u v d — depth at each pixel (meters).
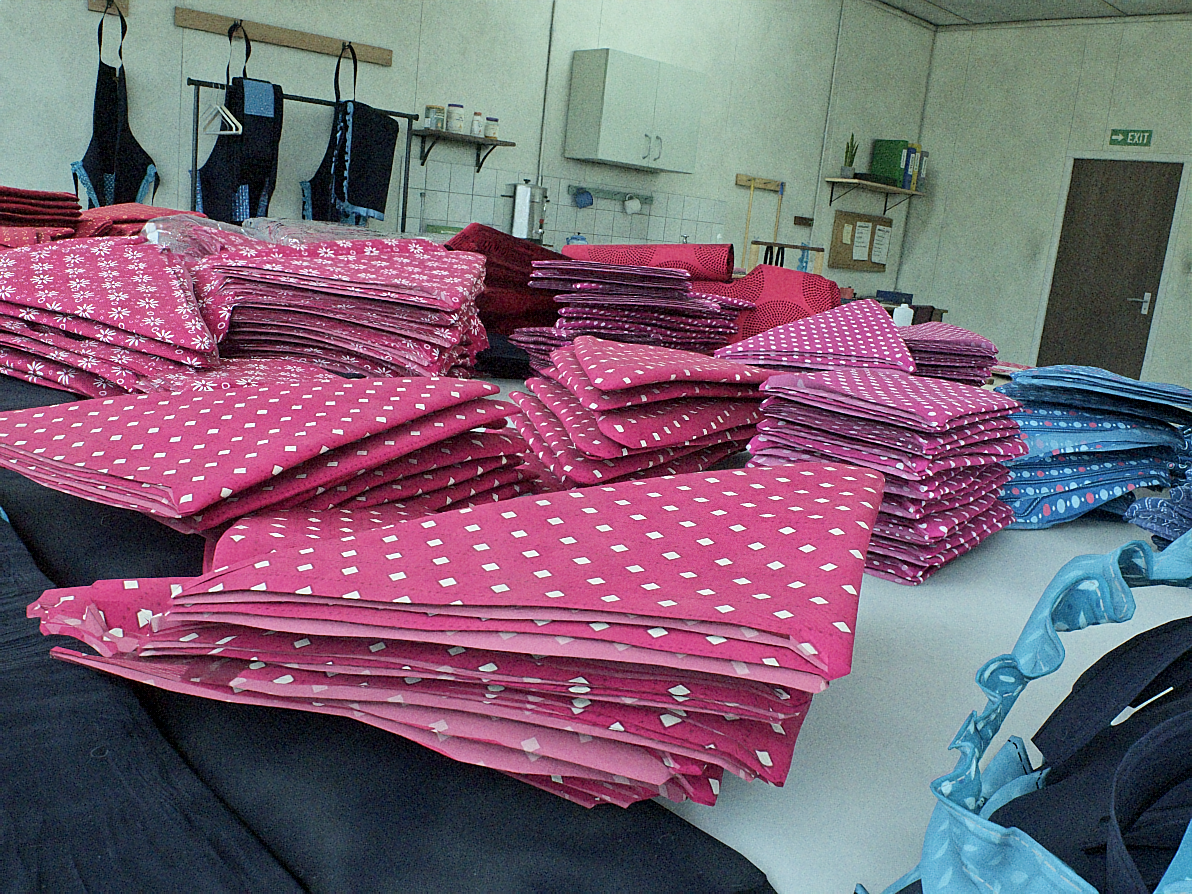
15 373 0.996
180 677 0.393
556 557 0.413
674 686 0.347
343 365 1.091
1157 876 0.269
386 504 0.623
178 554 0.594
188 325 0.962
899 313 3.947
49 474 0.530
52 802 0.318
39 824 0.309
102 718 0.369
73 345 0.965
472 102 5.331
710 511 0.464
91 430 0.578
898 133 7.991
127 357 0.956
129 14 4.117
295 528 0.508
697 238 6.714
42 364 0.988
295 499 0.553
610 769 0.348
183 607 0.400
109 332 0.967
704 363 0.881
